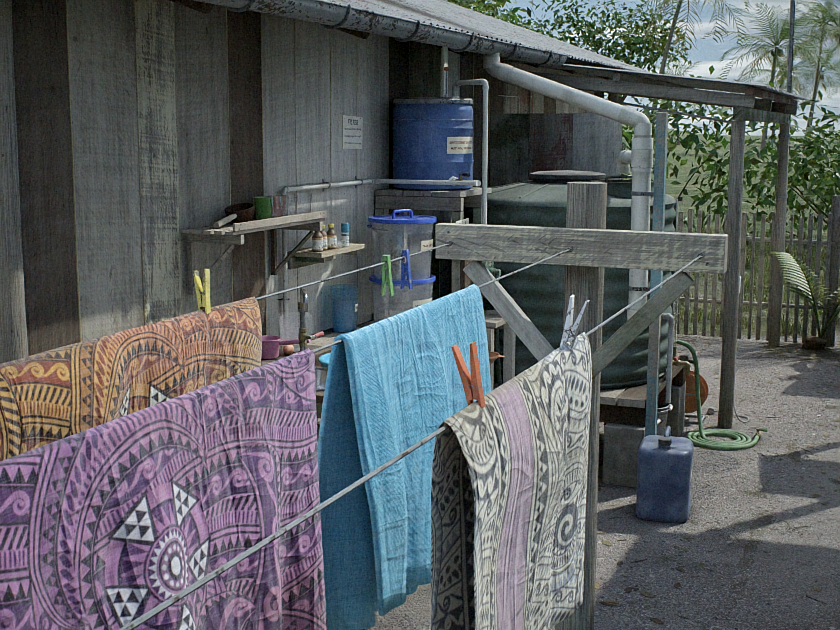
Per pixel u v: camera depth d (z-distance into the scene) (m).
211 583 1.048
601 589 4.472
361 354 1.338
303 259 4.881
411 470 1.487
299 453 1.209
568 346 1.260
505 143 7.105
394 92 5.790
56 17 3.462
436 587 0.985
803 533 5.082
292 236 4.917
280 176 4.789
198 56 4.180
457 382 1.620
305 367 1.220
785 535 5.058
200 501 1.031
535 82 5.680
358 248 5.115
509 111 7.469
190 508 1.017
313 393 1.235
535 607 1.167
